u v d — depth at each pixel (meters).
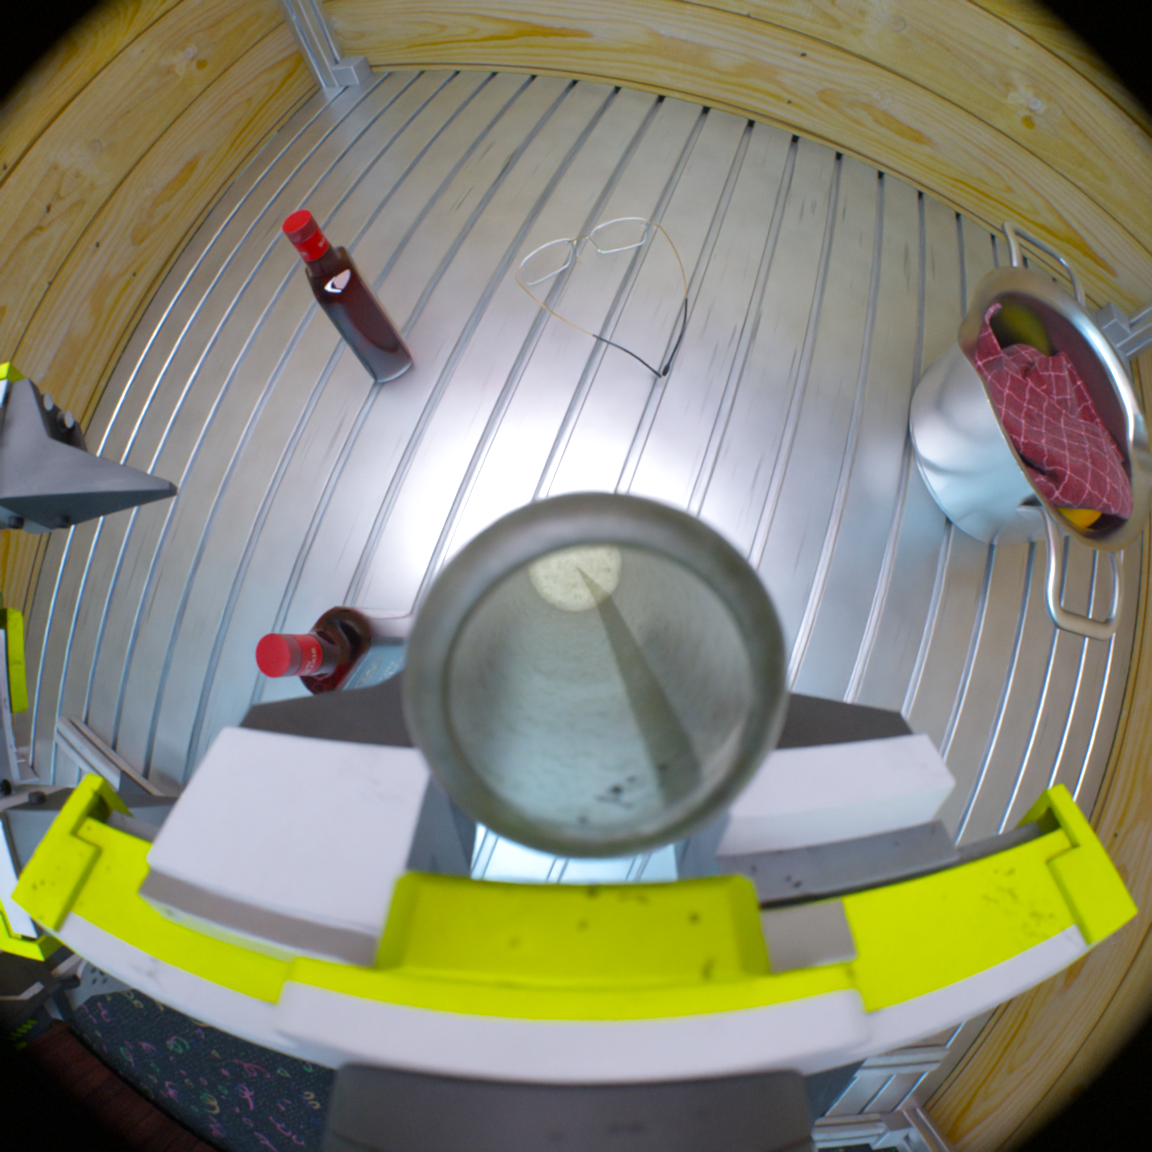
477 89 0.467
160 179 0.360
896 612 0.366
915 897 0.054
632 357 0.401
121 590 0.395
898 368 0.393
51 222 0.257
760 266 0.412
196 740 0.381
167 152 0.345
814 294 0.406
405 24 0.395
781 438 0.388
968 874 0.054
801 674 0.364
